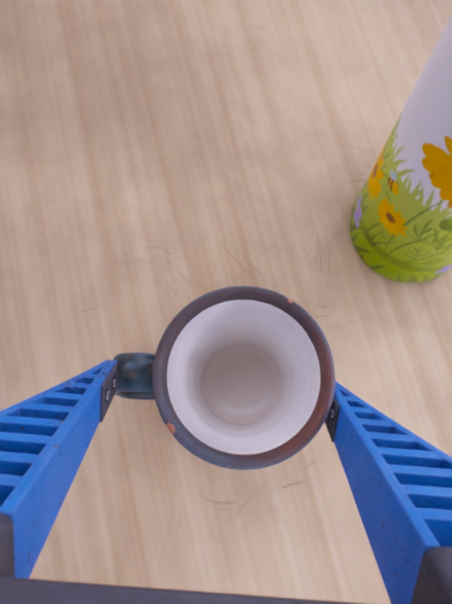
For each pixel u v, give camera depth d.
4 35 0.289
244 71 0.280
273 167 0.265
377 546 0.119
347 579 0.215
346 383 0.236
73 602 0.069
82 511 0.224
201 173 0.265
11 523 0.092
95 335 0.244
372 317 0.244
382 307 0.245
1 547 0.088
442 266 0.221
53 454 0.115
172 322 0.172
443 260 0.211
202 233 0.256
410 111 0.161
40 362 0.241
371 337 0.241
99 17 0.291
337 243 0.254
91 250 0.255
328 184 0.262
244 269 0.251
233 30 0.287
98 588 0.072
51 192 0.263
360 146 0.267
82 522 0.222
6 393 0.237
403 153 0.170
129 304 0.247
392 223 0.201
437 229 0.183
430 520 0.104
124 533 0.221
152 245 0.255
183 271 0.251
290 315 0.175
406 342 0.240
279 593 0.214
